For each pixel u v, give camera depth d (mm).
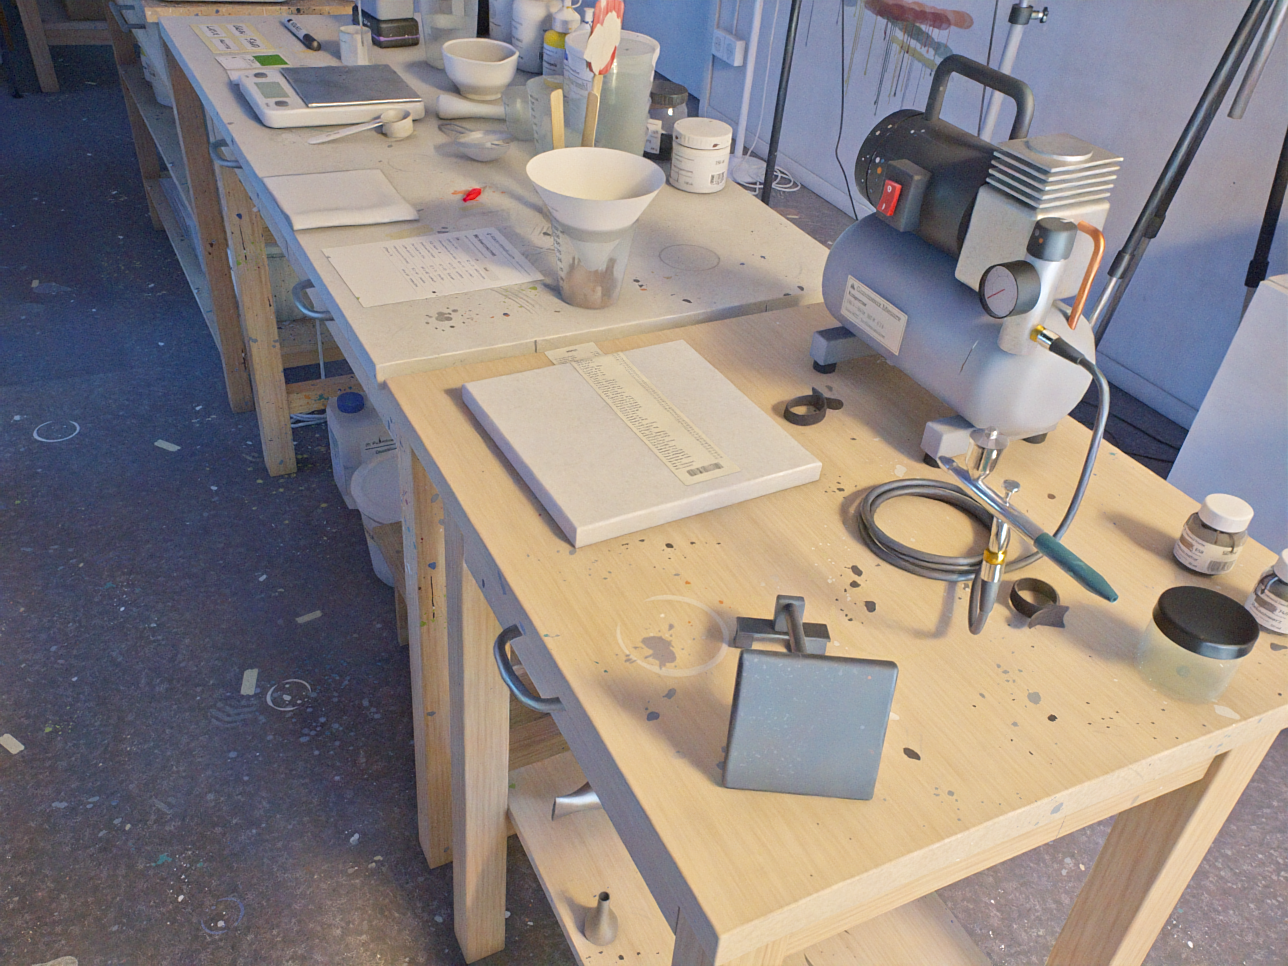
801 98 3922
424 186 1449
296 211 1339
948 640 831
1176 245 2753
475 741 1287
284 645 1997
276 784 1759
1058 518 966
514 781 1418
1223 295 2675
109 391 2603
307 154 1499
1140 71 2749
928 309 993
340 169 1469
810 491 971
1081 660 826
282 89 1608
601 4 1281
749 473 951
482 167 1518
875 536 909
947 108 3318
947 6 3245
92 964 1520
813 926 786
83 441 2441
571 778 1428
